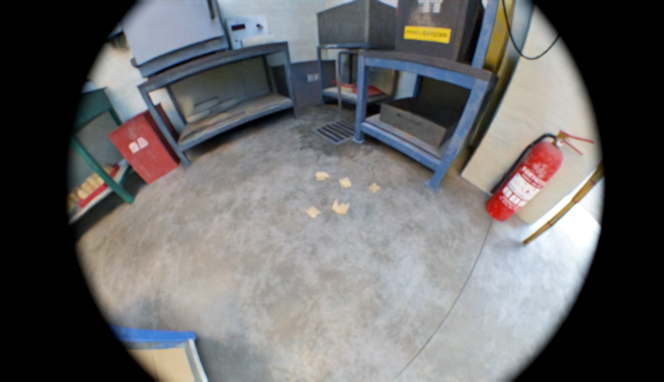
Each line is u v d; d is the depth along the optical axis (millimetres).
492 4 158
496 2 147
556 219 268
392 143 730
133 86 603
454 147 482
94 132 480
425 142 674
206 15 435
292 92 1069
